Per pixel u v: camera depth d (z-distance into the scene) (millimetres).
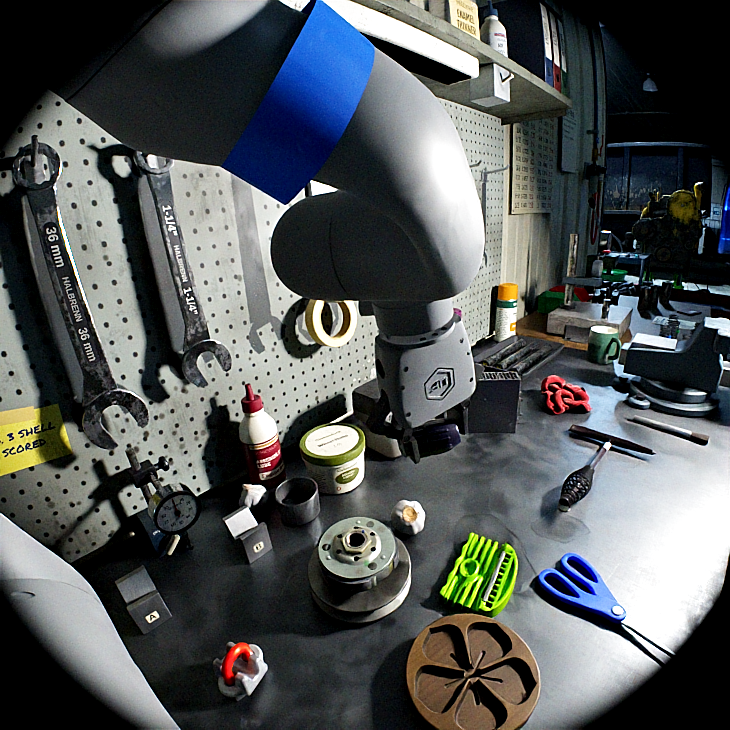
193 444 599
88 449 483
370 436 726
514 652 344
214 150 125
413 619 416
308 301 703
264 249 613
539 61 788
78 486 481
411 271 203
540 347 1181
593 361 1050
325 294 251
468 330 1182
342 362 805
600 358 1032
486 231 1130
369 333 847
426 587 455
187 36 95
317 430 679
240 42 106
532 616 400
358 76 122
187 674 363
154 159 459
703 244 5629
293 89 112
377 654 380
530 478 626
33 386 419
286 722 318
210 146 123
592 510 540
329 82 116
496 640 366
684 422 720
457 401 398
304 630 413
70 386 452
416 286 210
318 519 582
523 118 1015
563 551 479
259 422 600
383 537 457
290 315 680
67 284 391
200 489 625
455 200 165
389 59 137
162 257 502
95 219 430
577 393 833
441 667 341
